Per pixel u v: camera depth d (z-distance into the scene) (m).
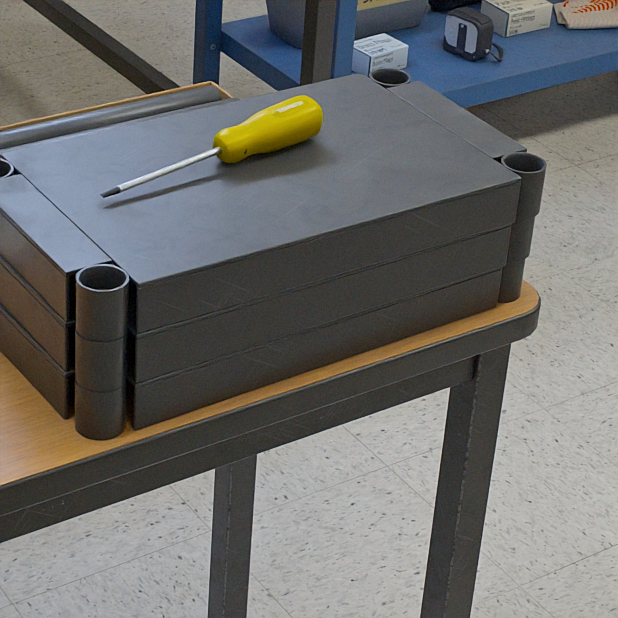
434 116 1.612
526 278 3.101
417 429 2.691
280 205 1.449
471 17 3.370
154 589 2.342
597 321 2.992
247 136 1.497
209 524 2.465
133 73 3.245
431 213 1.475
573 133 3.615
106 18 3.976
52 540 2.415
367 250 1.452
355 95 1.640
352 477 2.578
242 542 2.173
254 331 1.422
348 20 3.045
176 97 1.783
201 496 2.518
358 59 3.304
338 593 2.358
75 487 1.369
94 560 2.384
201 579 2.365
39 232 1.386
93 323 1.332
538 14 3.536
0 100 3.581
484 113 3.671
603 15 3.578
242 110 1.598
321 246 1.420
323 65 2.755
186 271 1.351
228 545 2.161
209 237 1.396
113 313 1.329
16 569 2.359
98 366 1.349
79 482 1.369
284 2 3.365
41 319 1.395
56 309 1.369
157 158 1.507
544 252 3.184
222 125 1.569
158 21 3.980
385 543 2.453
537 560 2.442
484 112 3.675
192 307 1.371
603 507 2.554
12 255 1.419
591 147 3.564
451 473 1.705
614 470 2.632
